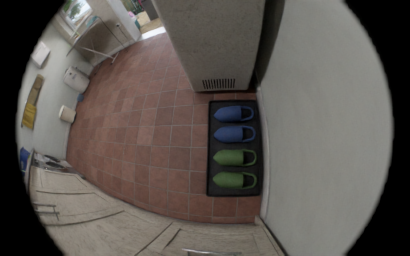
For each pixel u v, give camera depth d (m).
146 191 0.721
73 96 1.261
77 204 0.278
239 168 0.674
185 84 0.920
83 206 0.302
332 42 0.088
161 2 0.220
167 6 0.242
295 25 0.192
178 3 0.236
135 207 0.678
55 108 0.826
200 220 0.614
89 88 1.371
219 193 0.648
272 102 0.540
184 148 0.771
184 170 0.730
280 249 0.198
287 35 0.262
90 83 1.426
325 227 0.090
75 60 1.054
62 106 0.931
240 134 0.639
